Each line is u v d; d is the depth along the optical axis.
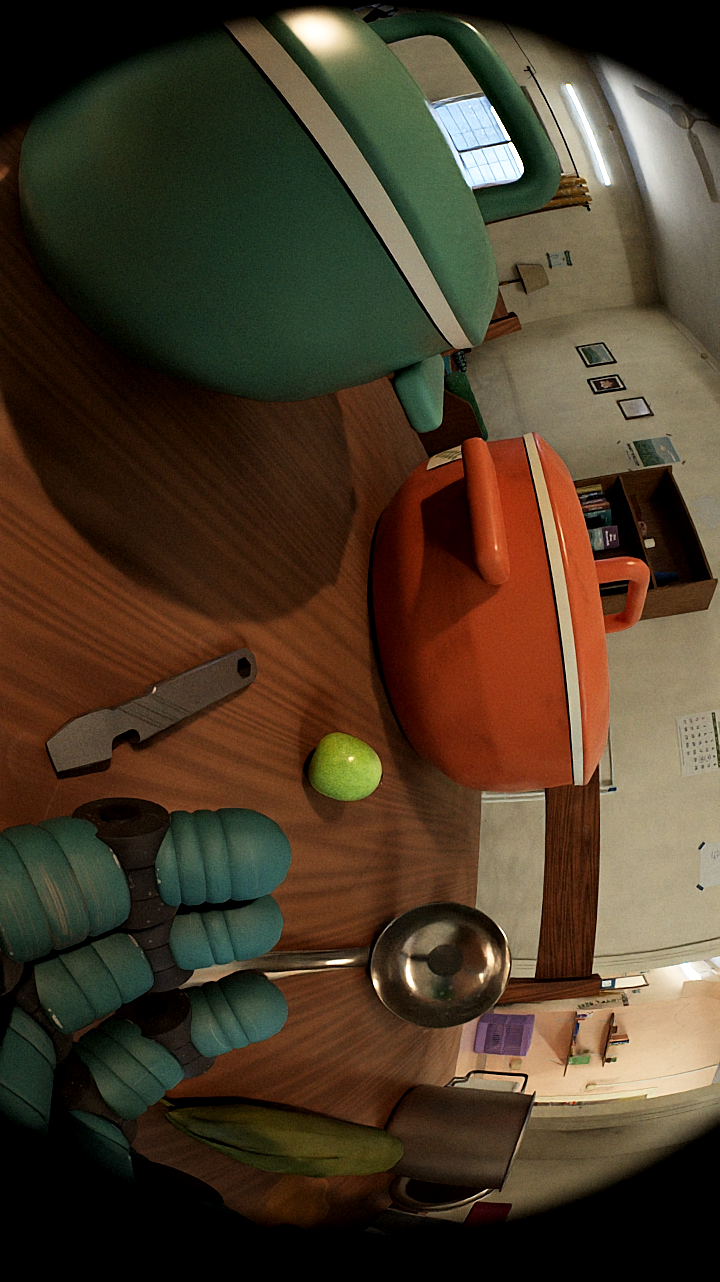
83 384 0.097
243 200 0.055
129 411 0.114
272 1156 0.061
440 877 0.299
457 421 2.680
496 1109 0.154
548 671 0.189
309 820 0.170
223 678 0.133
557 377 3.191
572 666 0.183
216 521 0.147
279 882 0.054
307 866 0.162
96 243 0.058
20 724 0.076
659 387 2.660
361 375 0.126
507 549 0.191
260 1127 0.068
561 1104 3.173
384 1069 0.177
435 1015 0.168
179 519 0.131
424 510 0.224
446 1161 0.119
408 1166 0.123
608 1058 2.349
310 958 0.139
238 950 0.055
